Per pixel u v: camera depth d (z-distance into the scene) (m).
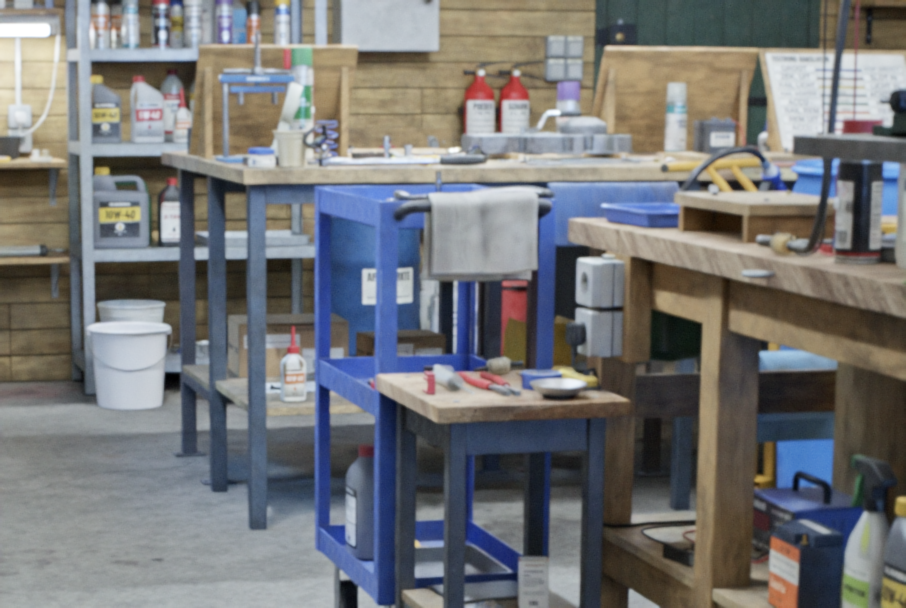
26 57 7.758
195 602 4.694
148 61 7.877
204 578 4.914
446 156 5.377
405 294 7.863
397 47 7.903
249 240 5.273
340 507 5.709
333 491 5.924
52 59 7.780
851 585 3.130
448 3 8.066
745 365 3.412
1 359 7.959
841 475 4.059
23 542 5.283
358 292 7.825
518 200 3.826
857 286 2.877
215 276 5.786
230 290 8.099
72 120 7.823
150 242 7.814
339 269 7.846
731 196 3.560
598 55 8.236
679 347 4.058
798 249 3.121
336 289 7.871
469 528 4.532
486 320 6.126
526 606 3.801
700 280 3.484
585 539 3.690
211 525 5.483
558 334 6.381
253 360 5.333
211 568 5.012
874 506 3.096
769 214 3.380
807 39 8.415
